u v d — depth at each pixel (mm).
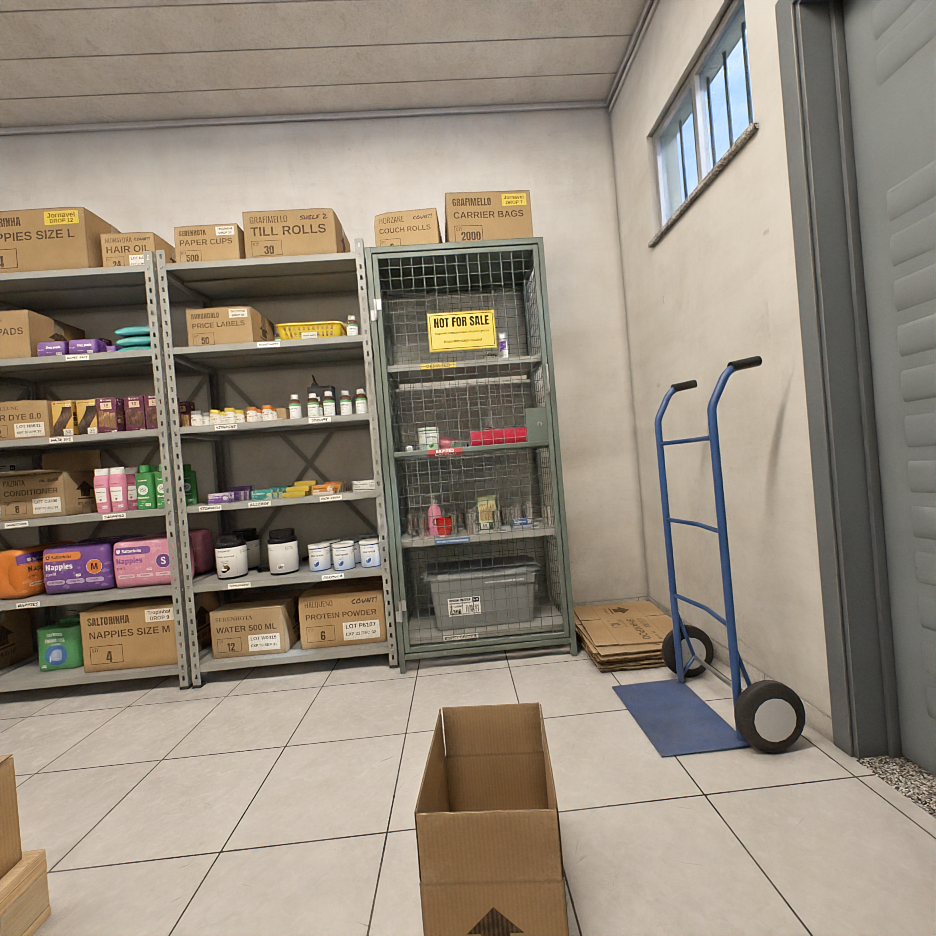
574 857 976
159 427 1958
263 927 878
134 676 1955
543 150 2471
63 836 1160
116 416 1996
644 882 906
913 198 1046
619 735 1389
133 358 2065
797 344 1292
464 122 2451
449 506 2447
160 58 2021
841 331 1196
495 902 713
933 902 822
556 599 2473
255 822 1154
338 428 2402
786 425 1360
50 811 1258
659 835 1014
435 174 2444
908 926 786
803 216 1219
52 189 2353
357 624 2059
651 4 1933
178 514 1962
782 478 1395
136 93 2190
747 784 1145
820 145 1194
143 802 1264
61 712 1843
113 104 2238
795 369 1307
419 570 2414
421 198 2440
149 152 2375
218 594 2333
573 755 1313
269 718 1661
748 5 1374
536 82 2314
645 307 2241
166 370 1959
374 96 2318
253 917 900
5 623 2146
